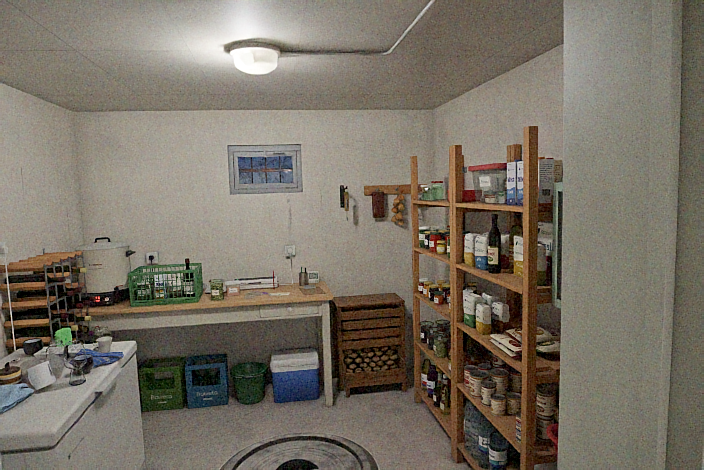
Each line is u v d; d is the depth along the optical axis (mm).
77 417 1740
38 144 2985
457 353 2664
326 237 3968
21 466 1543
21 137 2779
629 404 572
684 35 470
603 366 617
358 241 4018
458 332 2653
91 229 3650
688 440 487
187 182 3740
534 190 1833
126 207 3679
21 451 1550
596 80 605
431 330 3196
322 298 3401
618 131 571
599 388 626
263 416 3384
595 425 637
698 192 464
